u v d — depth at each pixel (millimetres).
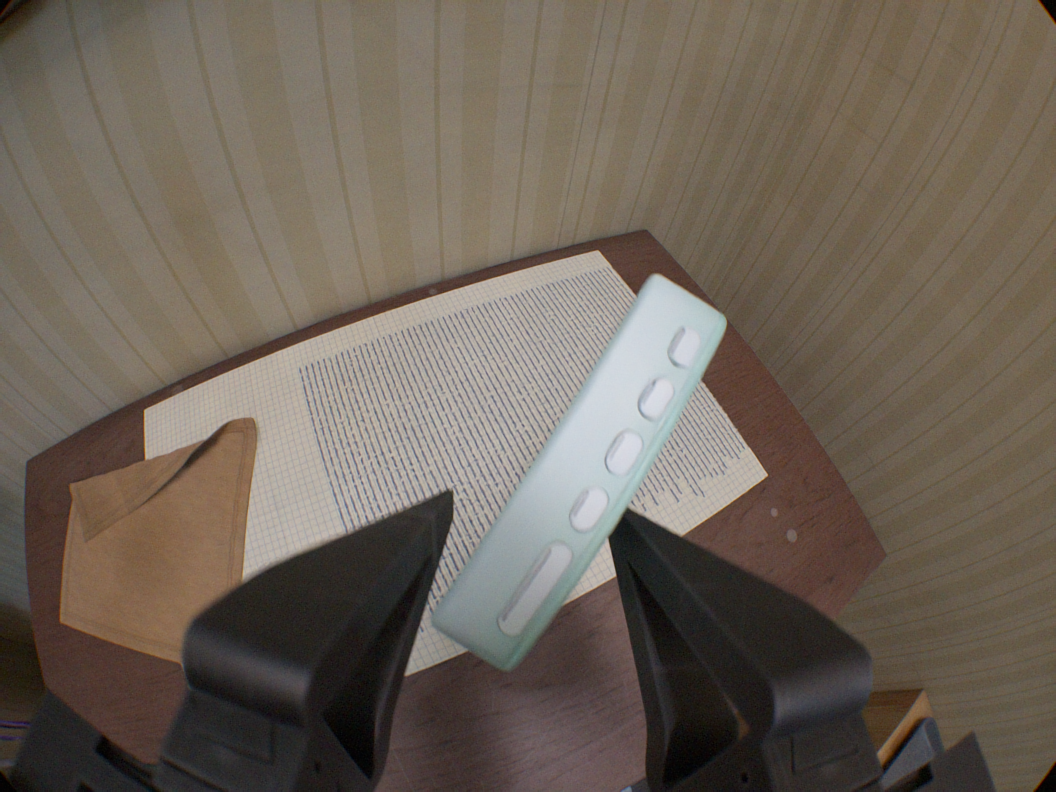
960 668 321
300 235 266
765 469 304
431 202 300
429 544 93
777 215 493
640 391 101
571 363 336
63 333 192
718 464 303
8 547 262
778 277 533
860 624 526
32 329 168
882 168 327
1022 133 149
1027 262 202
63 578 187
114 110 123
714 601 63
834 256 437
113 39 91
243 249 248
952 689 327
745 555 268
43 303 165
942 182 266
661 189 400
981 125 191
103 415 267
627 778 188
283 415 289
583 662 227
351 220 279
